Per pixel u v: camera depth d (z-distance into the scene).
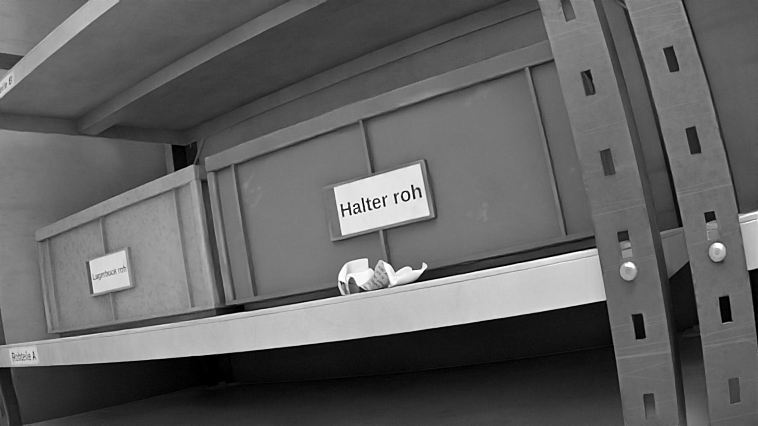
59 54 0.788
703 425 0.393
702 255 0.342
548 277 0.398
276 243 0.641
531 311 0.403
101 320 0.816
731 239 0.332
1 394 0.805
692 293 0.786
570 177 0.498
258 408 0.884
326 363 1.105
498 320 0.941
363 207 0.584
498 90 0.528
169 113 1.152
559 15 0.388
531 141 0.514
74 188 1.122
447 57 0.988
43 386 0.970
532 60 0.508
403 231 0.571
